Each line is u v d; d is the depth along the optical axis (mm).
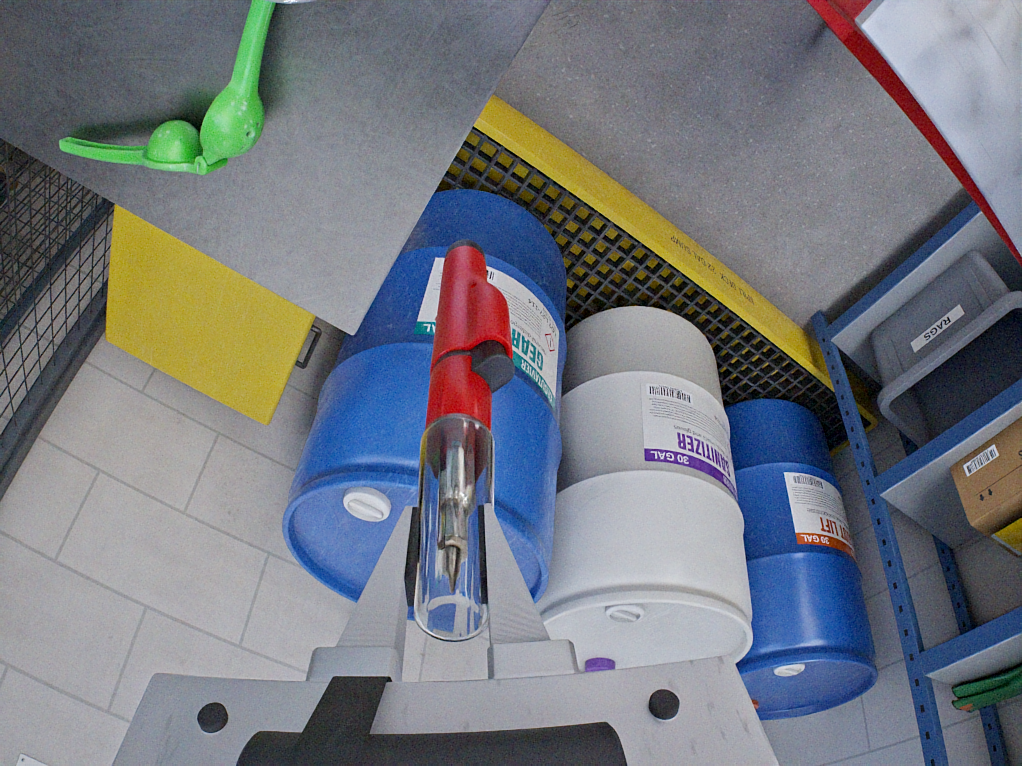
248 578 1175
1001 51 337
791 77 1236
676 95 1304
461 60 430
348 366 1040
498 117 1288
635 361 1395
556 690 111
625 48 1243
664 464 1207
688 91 1294
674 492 1166
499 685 112
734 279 1588
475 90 446
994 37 332
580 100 1338
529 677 114
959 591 1316
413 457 870
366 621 140
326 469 899
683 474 1190
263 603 1166
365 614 142
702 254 1543
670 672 115
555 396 1164
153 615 1020
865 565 1656
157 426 1216
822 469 1557
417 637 1327
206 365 1181
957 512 1291
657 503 1147
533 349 1125
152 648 988
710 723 103
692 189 1464
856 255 1532
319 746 85
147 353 1174
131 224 944
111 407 1169
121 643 957
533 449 1003
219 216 543
